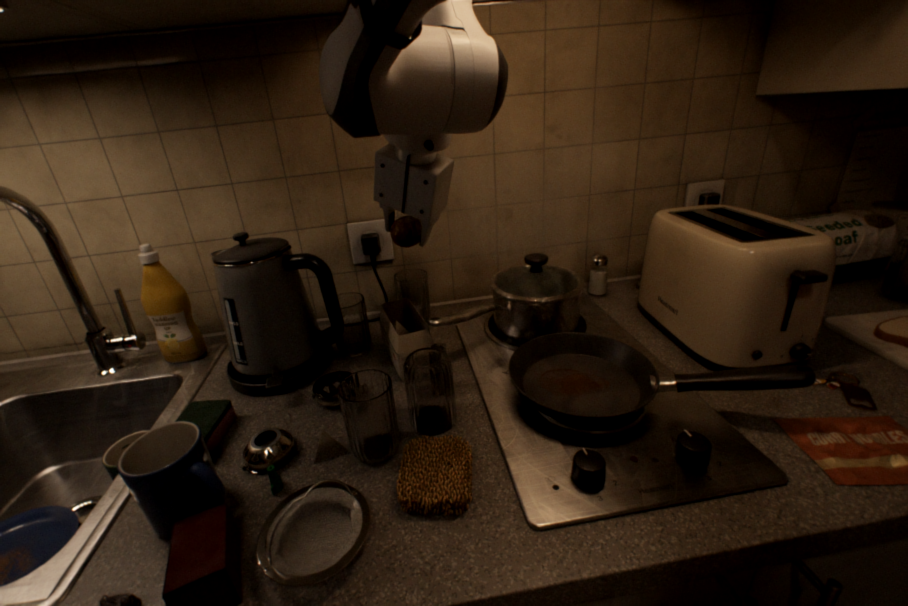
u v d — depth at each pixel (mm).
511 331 721
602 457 452
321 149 761
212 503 452
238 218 789
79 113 690
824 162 896
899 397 535
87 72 669
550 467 479
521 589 366
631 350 611
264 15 644
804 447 476
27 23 557
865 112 862
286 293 649
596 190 857
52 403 737
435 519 438
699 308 619
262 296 625
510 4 708
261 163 757
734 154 864
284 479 505
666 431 512
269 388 616
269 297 630
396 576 386
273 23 676
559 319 691
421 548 410
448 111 388
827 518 399
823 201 934
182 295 742
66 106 684
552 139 806
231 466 531
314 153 762
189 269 815
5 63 651
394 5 258
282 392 665
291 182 776
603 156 831
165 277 723
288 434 548
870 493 418
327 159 769
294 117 734
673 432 509
